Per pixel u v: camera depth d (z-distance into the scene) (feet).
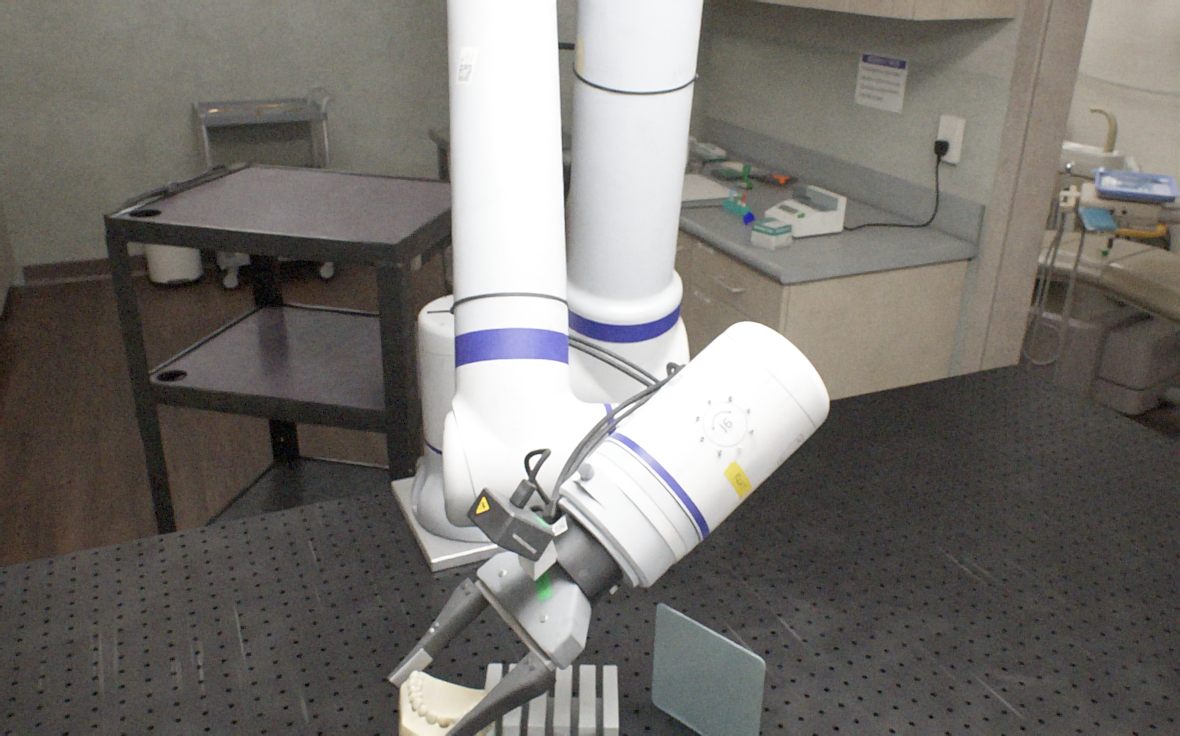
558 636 2.111
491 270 2.664
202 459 10.843
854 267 8.150
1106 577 4.162
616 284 3.779
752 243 8.457
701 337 9.371
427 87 17.280
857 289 8.317
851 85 9.876
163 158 16.001
